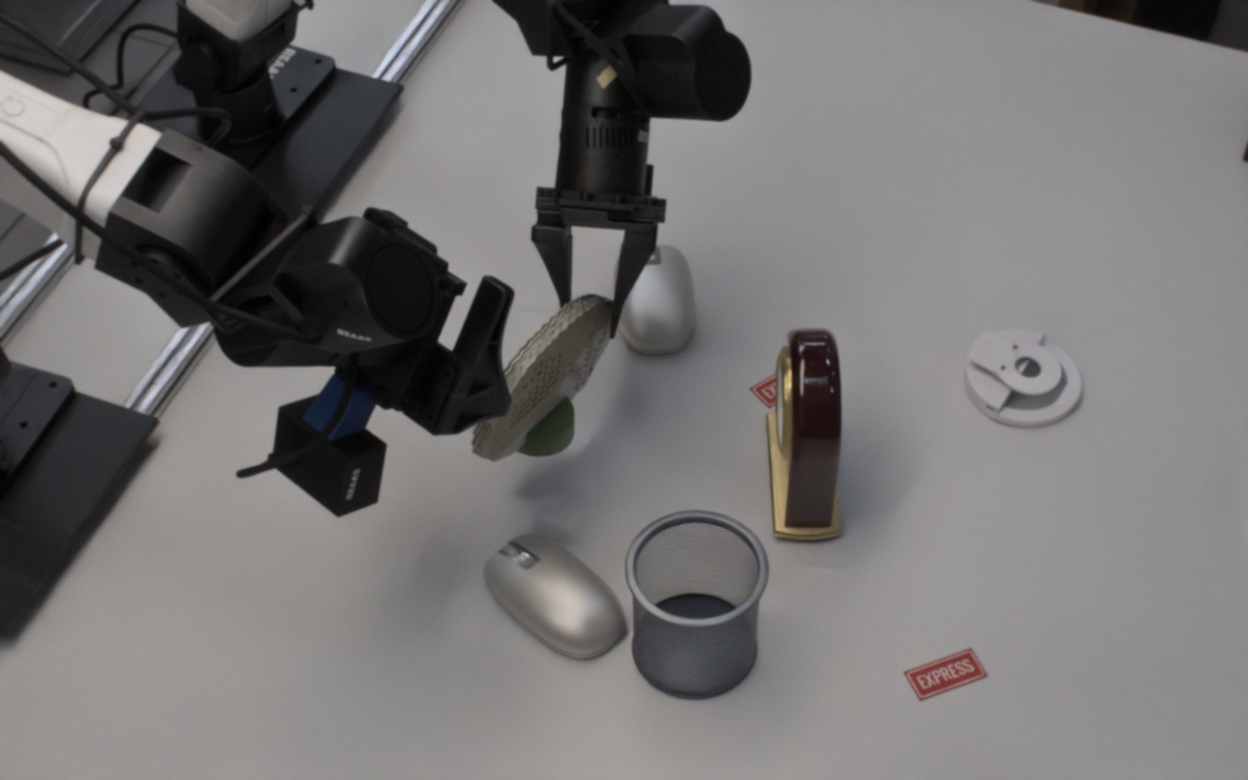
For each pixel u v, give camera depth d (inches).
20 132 37.38
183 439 53.24
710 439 53.05
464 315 56.17
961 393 54.03
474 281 57.06
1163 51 63.63
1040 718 47.17
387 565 50.40
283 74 61.18
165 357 54.19
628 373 54.65
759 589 45.11
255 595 49.81
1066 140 60.82
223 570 50.34
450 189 59.64
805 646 48.63
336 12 65.39
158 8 111.43
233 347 39.83
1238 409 53.53
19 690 47.99
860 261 57.43
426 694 47.82
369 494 43.83
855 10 65.16
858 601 49.50
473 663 48.40
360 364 42.02
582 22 45.17
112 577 50.22
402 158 60.58
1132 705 47.37
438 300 41.99
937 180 59.68
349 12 65.38
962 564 50.22
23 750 46.86
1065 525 51.00
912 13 65.03
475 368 42.63
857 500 51.62
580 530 51.07
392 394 43.14
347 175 60.10
